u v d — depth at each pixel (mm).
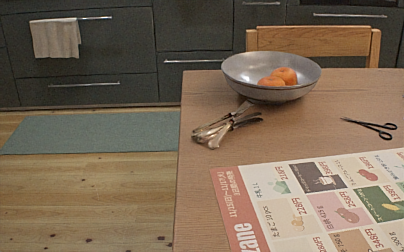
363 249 460
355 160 631
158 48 2200
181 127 741
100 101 2358
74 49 2137
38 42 2110
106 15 2095
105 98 2348
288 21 2138
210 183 587
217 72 991
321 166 619
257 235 489
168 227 1479
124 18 2107
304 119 762
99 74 2282
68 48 2135
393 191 557
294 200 547
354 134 708
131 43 2180
